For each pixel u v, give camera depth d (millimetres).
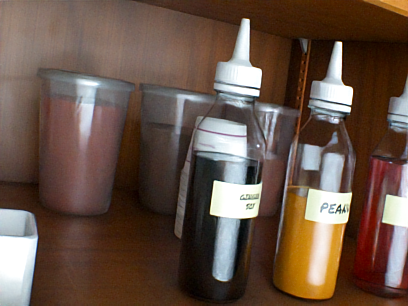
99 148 584
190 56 792
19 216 382
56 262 441
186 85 795
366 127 715
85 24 702
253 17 692
